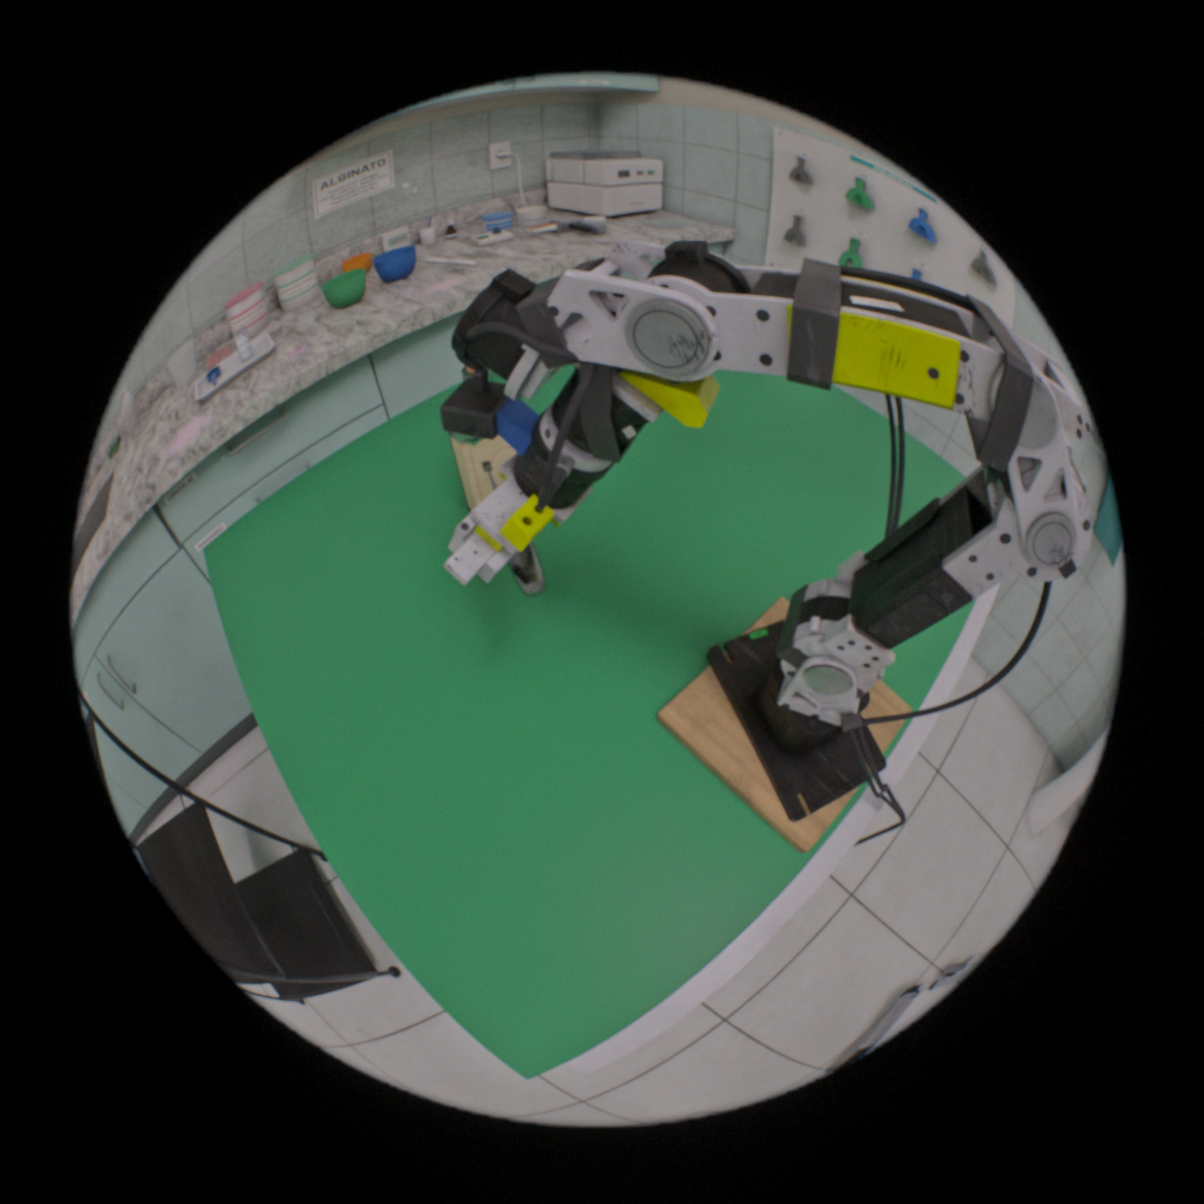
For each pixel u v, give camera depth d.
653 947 0.407
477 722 0.543
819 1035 0.778
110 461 0.723
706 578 0.644
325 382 0.817
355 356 0.790
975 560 0.241
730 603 0.623
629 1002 0.372
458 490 0.740
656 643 0.594
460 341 0.285
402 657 0.587
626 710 0.549
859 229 0.874
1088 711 0.920
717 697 0.536
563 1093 0.723
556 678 0.572
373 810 0.483
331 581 0.652
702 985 0.382
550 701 0.556
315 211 0.853
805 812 0.452
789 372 0.212
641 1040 0.346
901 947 0.903
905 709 0.516
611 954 0.404
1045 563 0.199
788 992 0.890
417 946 0.401
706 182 1.112
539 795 0.498
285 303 0.931
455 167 1.034
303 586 0.649
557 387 0.887
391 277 0.931
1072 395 0.131
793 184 0.904
